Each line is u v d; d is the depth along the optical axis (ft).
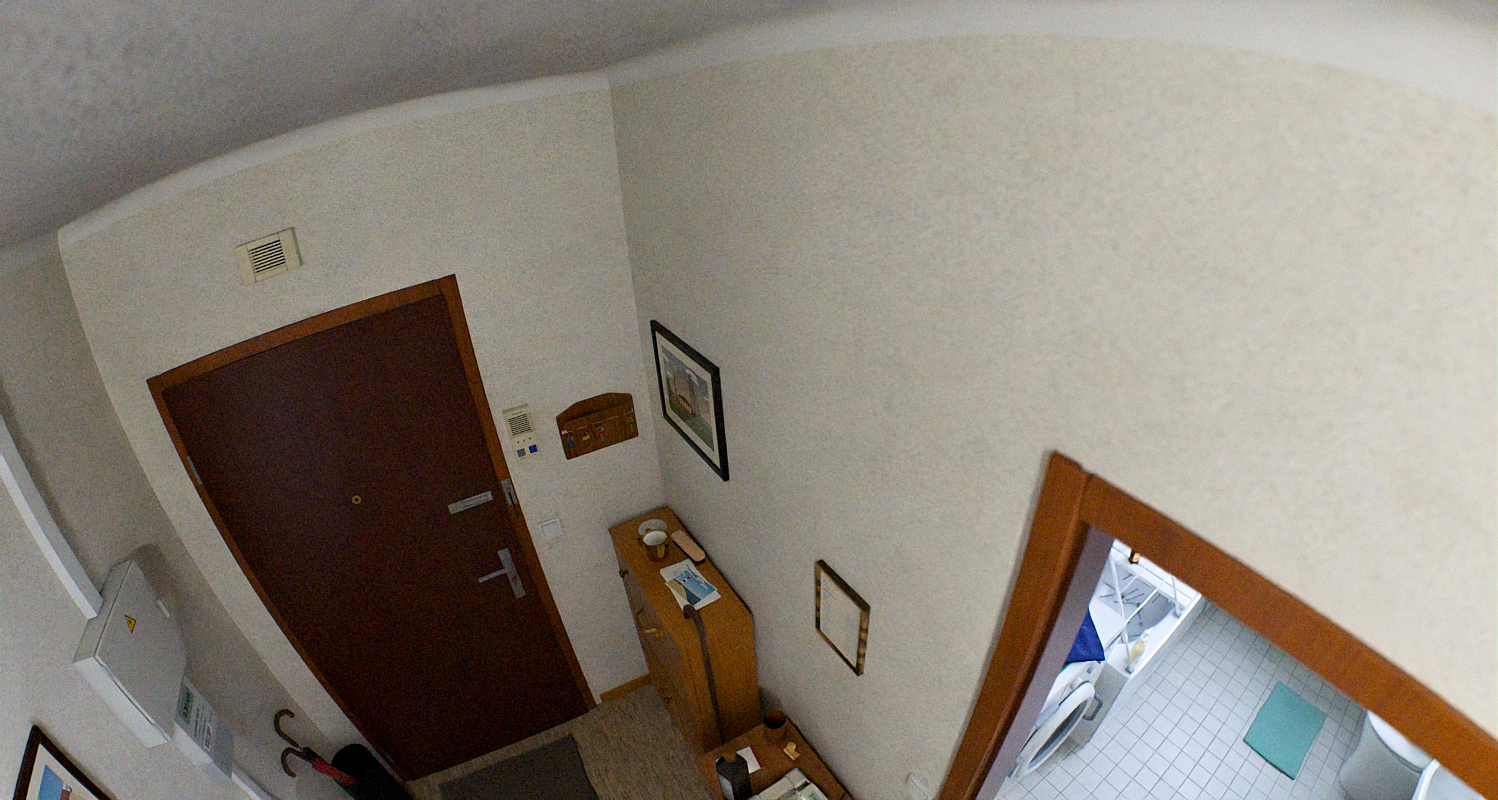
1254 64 1.078
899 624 3.546
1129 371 1.782
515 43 2.461
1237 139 1.212
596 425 6.595
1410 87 0.722
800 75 2.766
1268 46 1.018
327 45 1.410
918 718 3.662
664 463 7.141
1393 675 1.025
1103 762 7.010
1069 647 2.789
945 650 3.187
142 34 0.605
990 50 1.811
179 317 3.687
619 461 7.019
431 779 7.149
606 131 5.329
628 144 5.134
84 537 2.645
